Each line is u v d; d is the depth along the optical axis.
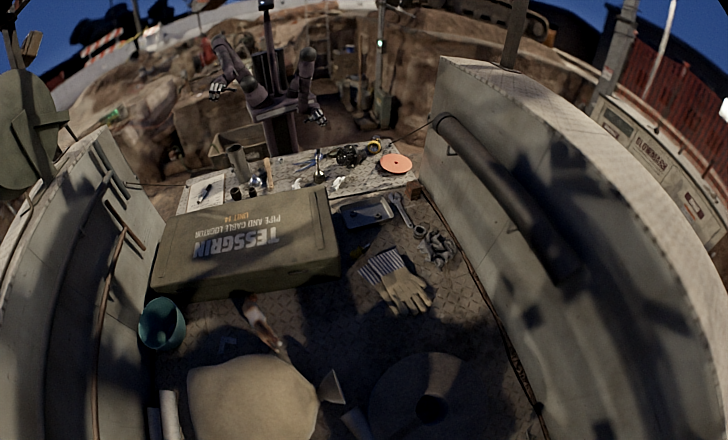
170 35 4.408
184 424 0.490
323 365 0.674
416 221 1.035
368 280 0.849
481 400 0.536
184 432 0.472
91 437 0.195
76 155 0.390
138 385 0.480
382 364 0.682
